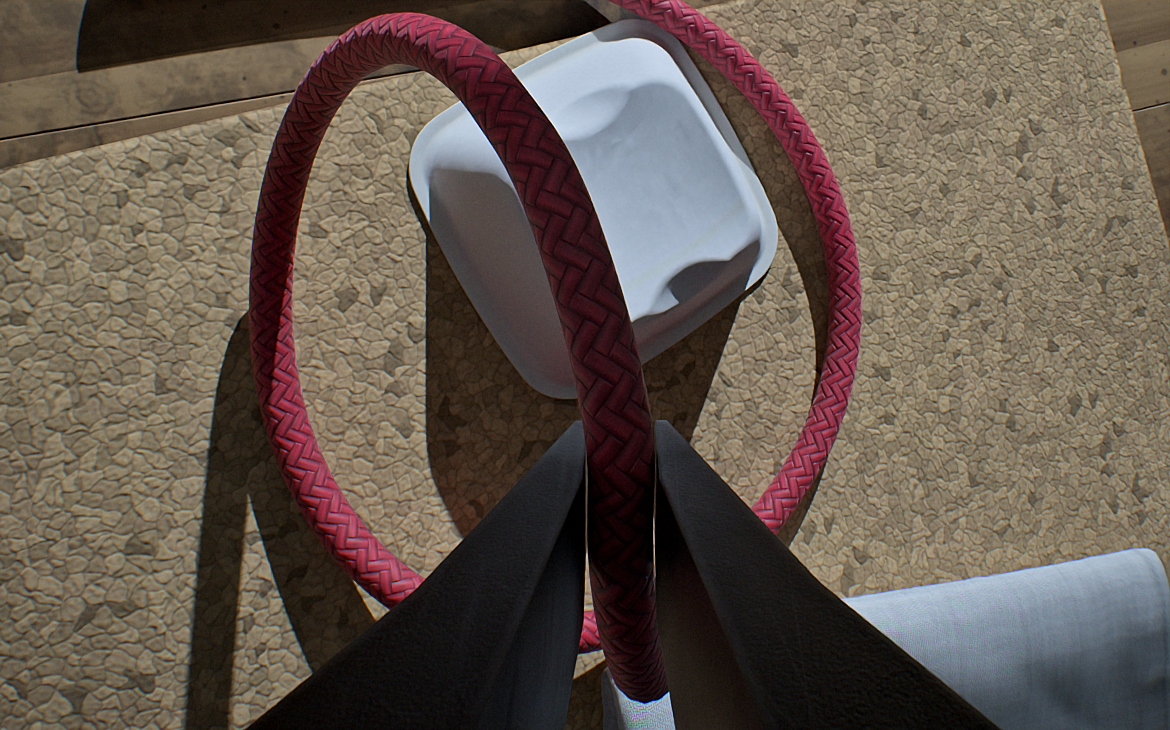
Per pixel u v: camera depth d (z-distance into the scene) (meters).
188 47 0.195
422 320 0.202
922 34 0.252
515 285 0.198
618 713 0.198
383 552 0.186
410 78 0.206
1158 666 0.245
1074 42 0.269
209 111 0.195
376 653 0.074
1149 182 0.274
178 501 0.183
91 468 0.179
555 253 0.110
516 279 0.197
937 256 0.247
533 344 0.205
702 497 0.100
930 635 0.221
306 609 0.189
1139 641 0.243
